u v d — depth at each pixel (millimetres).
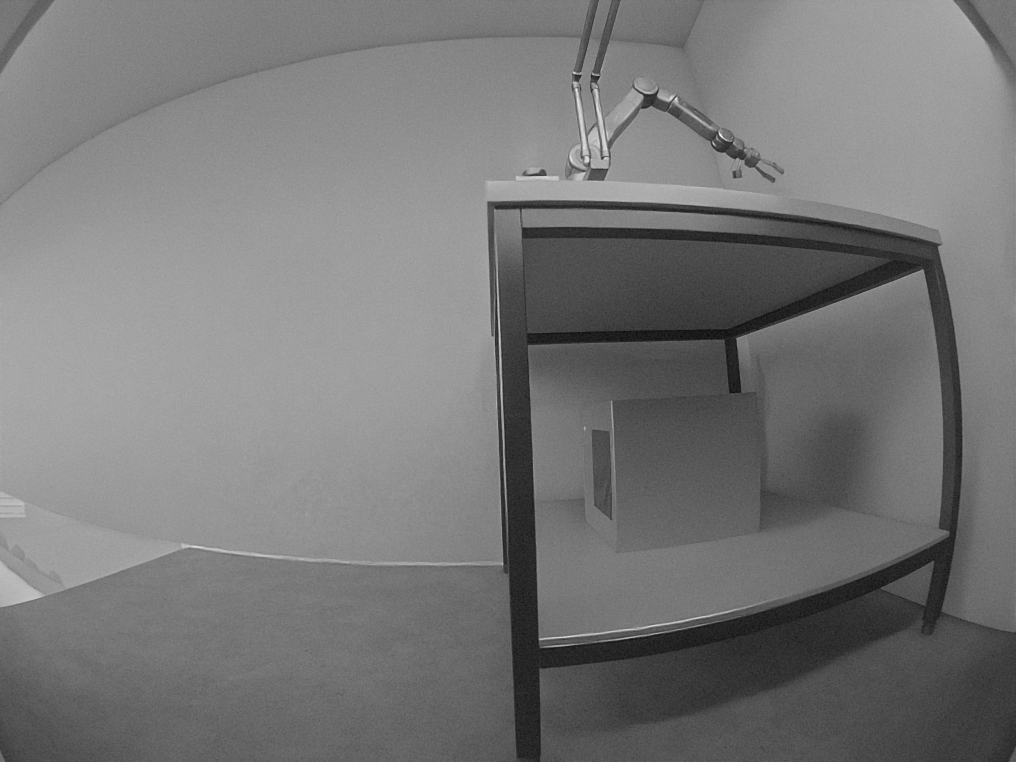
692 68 1682
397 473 1498
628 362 1545
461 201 1613
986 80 259
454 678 737
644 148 1646
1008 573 340
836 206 560
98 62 1150
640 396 1531
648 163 1638
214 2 1174
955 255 582
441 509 1485
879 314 863
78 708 304
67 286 1586
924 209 652
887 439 841
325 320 1560
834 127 904
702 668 687
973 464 543
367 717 591
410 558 1464
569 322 1303
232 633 828
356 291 1572
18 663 241
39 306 1575
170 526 1462
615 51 1712
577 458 1506
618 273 849
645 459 836
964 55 296
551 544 912
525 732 472
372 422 1518
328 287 1574
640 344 1552
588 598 607
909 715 300
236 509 1477
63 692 314
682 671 691
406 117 1661
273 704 583
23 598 1150
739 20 1199
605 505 902
